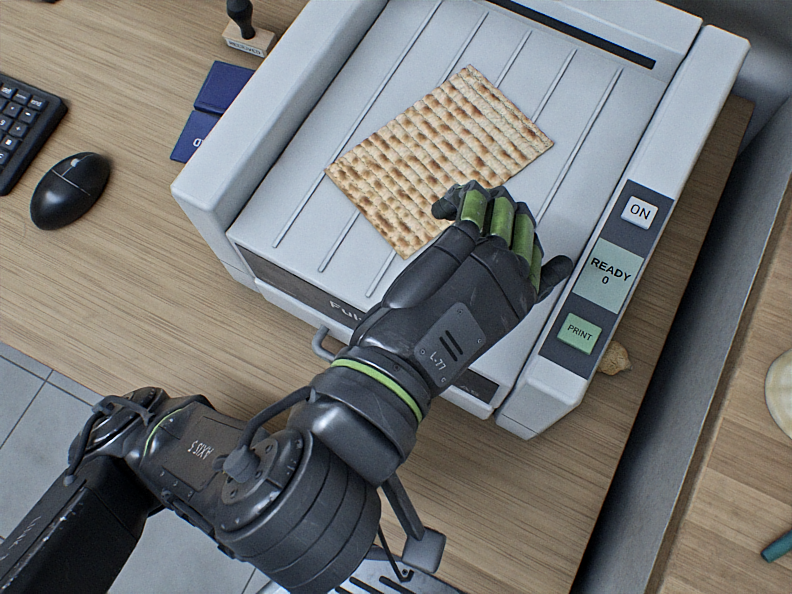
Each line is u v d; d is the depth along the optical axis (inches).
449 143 23.24
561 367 19.05
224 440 16.09
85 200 30.11
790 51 28.57
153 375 28.00
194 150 31.29
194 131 31.63
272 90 22.49
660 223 20.43
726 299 25.17
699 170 30.44
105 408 22.07
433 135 23.32
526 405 21.30
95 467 19.98
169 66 33.24
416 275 14.62
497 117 23.51
